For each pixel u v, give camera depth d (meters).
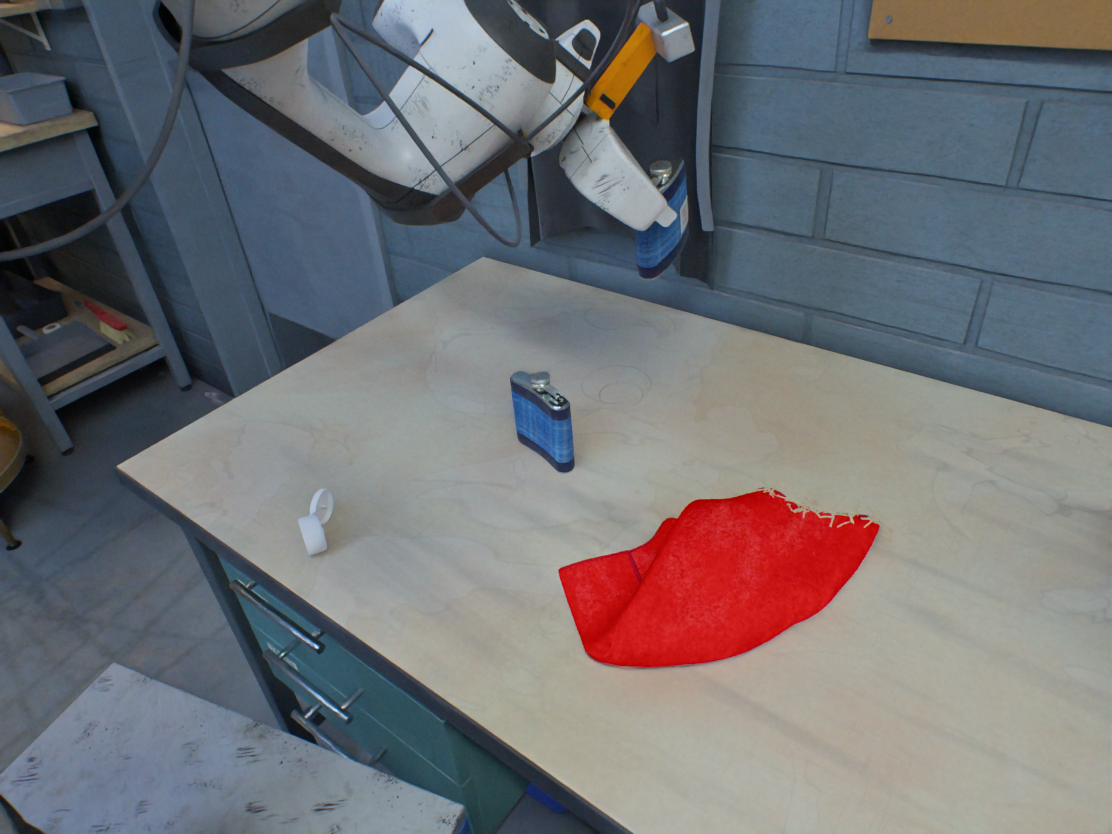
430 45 0.556
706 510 0.758
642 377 1.038
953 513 0.791
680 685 0.651
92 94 2.034
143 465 0.960
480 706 0.649
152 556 1.933
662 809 0.568
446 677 0.675
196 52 0.422
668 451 0.906
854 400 0.961
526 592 0.747
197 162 2.089
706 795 0.574
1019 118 0.790
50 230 2.773
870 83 0.863
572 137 0.735
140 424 2.423
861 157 0.907
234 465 0.946
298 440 0.979
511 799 1.021
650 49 0.674
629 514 0.824
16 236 2.829
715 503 0.771
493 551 0.795
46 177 2.064
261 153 1.965
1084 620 0.674
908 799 0.561
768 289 1.073
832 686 0.640
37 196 2.047
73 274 2.861
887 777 0.575
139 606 1.800
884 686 0.636
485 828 0.987
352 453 0.948
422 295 1.289
